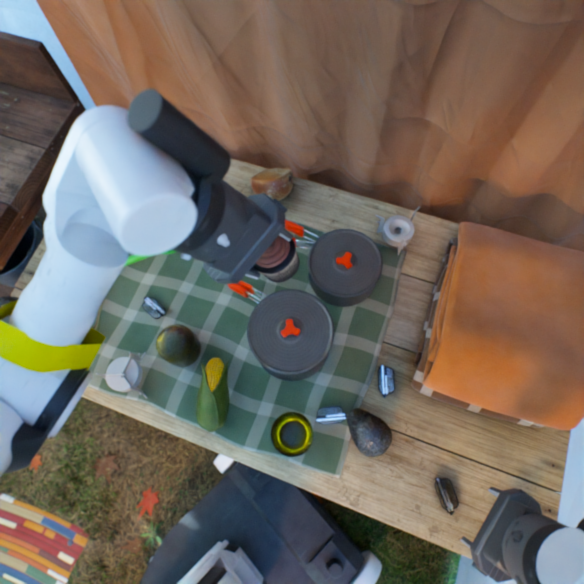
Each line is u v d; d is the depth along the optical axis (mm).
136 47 897
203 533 1310
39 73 1004
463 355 711
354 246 890
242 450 837
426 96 768
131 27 857
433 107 785
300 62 768
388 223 934
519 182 838
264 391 872
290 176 962
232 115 968
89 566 1435
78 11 882
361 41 717
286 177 951
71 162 358
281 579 1258
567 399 684
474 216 1003
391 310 913
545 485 787
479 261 779
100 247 396
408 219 935
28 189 1015
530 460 802
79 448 1569
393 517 784
